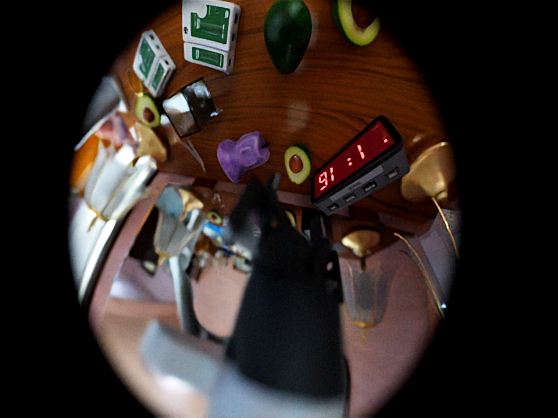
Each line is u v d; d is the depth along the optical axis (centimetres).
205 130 29.5
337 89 16.1
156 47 13.0
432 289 10.3
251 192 9.8
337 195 22.8
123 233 41.1
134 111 26.8
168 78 18.6
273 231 9.4
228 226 7.4
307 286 5.5
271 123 24.4
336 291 10.5
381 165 15.2
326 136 22.9
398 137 11.8
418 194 18.8
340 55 12.3
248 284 7.1
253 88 19.8
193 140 33.0
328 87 16.4
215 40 12.7
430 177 14.6
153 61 14.6
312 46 12.7
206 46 13.7
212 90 21.3
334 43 11.4
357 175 17.7
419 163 15.5
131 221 44.0
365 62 11.5
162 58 14.8
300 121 22.4
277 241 9.0
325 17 9.3
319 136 23.4
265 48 14.4
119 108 24.1
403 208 27.4
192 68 18.0
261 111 23.0
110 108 19.8
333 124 20.7
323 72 15.0
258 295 5.8
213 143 32.4
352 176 18.4
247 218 8.2
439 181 13.1
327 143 24.0
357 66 12.4
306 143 25.6
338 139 22.5
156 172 57.1
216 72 18.4
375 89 13.5
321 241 13.4
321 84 16.4
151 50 12.9
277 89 19.1
